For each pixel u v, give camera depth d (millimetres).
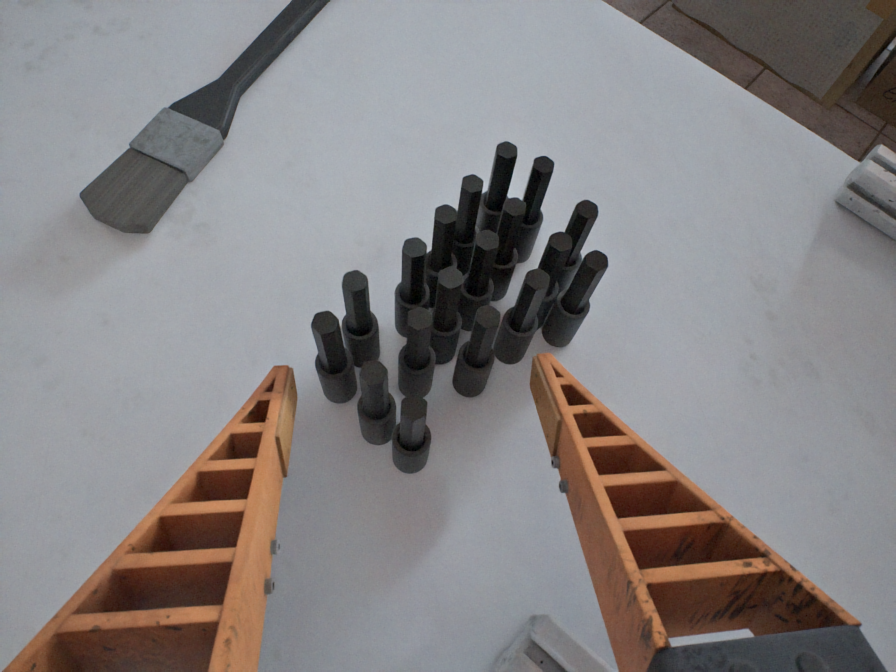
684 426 204
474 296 193
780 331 223
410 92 257
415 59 266
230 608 100
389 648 168
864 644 97
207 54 257
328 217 227
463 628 172
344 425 194
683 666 94
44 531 172
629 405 205
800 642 97
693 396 209
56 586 166
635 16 1480
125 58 252
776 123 270
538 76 268
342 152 240
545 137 253
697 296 226
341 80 257
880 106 1387
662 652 96
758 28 1392
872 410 213
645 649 100
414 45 270
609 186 245
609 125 259
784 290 231
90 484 179
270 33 254
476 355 175
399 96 256
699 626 118
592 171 248
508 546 182
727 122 267
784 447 204
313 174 234
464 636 171
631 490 129
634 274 228
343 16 274
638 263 230
